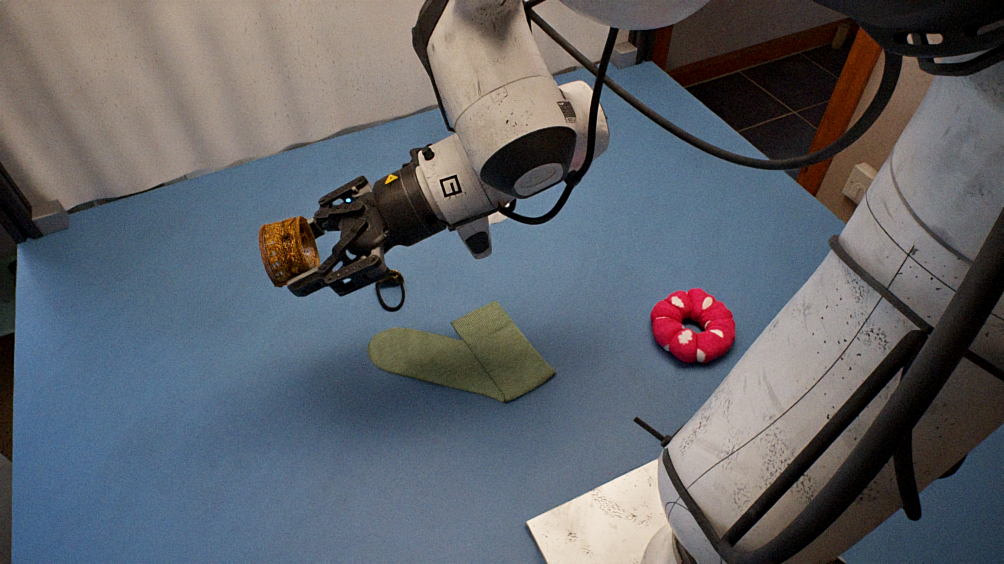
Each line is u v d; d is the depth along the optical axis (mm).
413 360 860
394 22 1091
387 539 708
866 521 328
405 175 639
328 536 711
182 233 1028
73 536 714
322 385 839
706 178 1093
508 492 741
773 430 330
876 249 274
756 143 2428
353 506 733
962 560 680
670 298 885
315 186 1097
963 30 188
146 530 718
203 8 948
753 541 330
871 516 326
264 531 716
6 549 1165
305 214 1052
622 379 838
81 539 711
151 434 796
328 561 694
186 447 784
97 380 849
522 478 752
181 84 1007
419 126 1203
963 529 701
